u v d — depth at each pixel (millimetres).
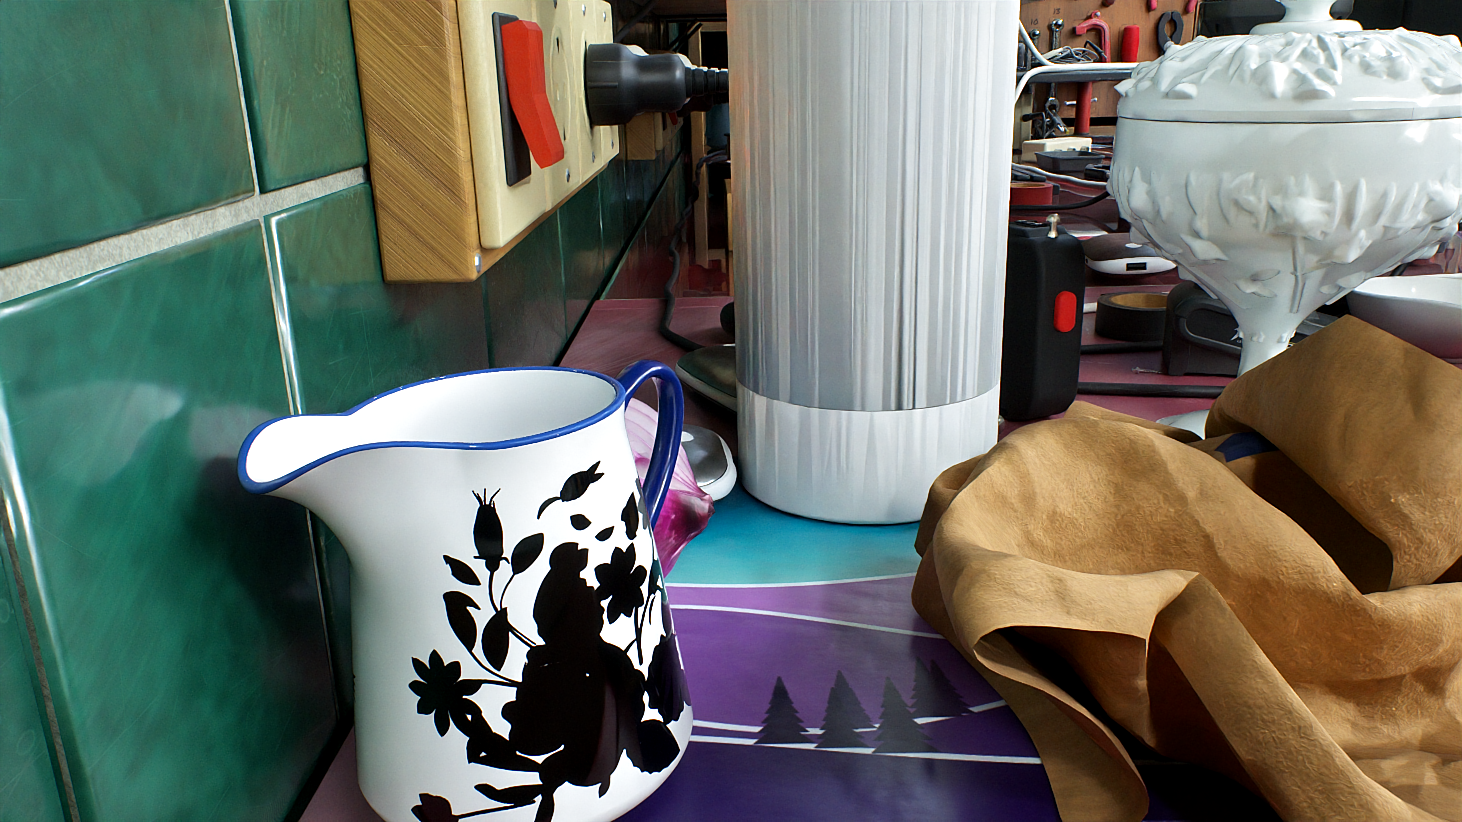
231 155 230
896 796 250
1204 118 377
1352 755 253
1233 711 212
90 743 176
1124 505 267
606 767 231
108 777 181
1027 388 485
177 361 206
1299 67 364
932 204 358
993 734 271
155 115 201
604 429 228
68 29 175
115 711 183
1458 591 250
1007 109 371
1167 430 345
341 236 292
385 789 234
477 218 328
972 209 366
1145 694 225
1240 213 378
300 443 220
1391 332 571
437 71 306
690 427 426
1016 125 1806
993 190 372
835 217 360
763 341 390
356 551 217
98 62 183
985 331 386
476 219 327
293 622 255
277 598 247
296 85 265
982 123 360
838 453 384
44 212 168
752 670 302
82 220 177
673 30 1941
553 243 624
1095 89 2131
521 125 335
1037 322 473
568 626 223
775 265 377
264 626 240
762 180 373
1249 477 294
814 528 392
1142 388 531
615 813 235
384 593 221
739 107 377
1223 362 557
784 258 373
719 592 347
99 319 182
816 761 263
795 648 313
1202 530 260
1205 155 379
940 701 285
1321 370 266
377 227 320
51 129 170
